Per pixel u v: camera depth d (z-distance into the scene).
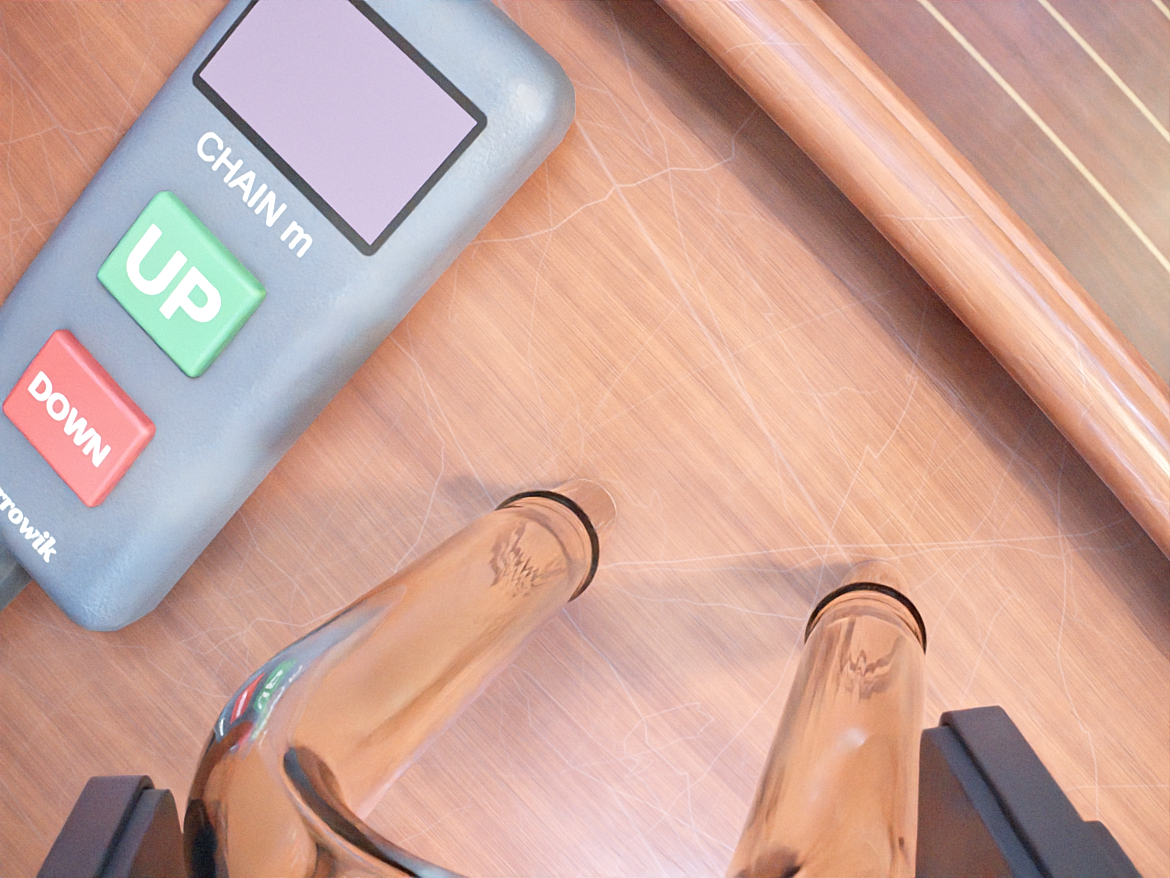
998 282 0.208
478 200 0.230
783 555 0.249
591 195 0.247
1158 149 0.954
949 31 0.976
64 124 0.268
